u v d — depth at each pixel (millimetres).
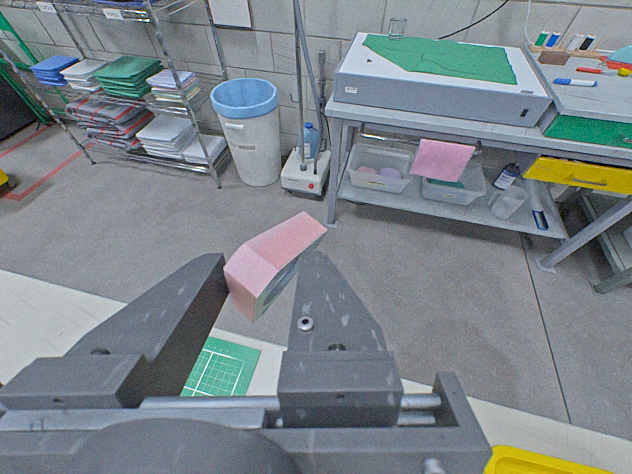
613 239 1405
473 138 1020
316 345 89
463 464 64
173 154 1753
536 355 1197
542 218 1415
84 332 398
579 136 902
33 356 377
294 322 99
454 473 67
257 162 1666
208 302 127
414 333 1249
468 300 1353
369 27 1298
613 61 1050
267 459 57
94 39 1693
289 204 1747
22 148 2073
